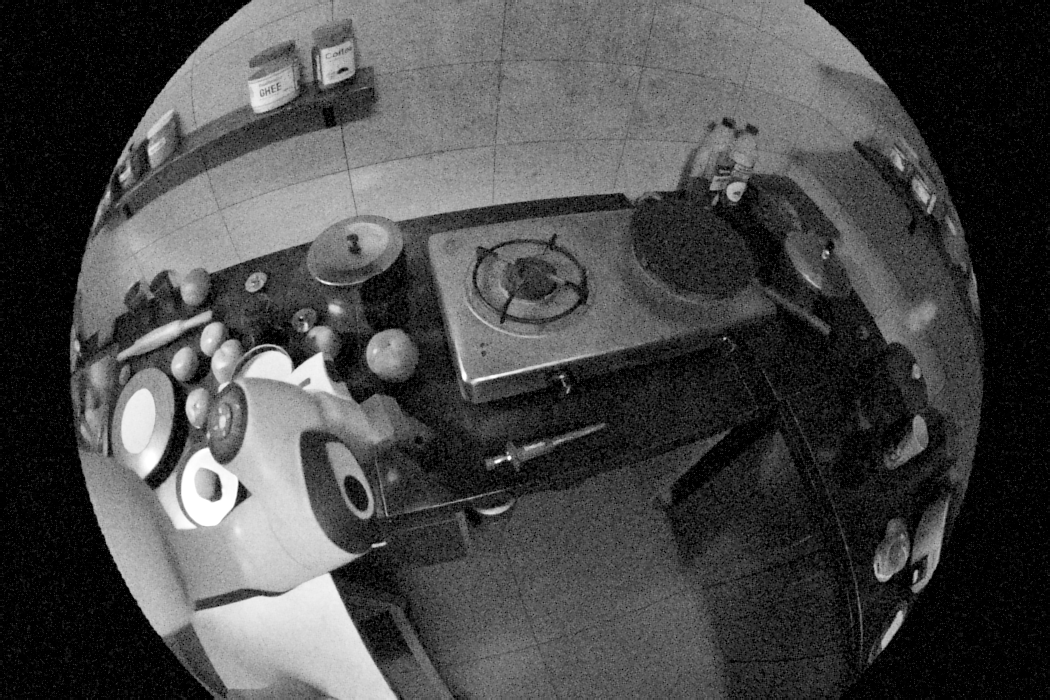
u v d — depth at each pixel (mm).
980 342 353
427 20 548
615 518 1448
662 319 708
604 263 764
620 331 686
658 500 1435
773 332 842
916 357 771
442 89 688
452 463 647
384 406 485
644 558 1374
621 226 825
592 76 740
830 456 693
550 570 1338
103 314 678
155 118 395
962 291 409
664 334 691
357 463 363
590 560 1364
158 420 576
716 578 1120
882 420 621
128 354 645
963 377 557
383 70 612
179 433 607
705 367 777
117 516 100
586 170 957
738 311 737
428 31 570
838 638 572
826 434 719
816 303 761
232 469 282
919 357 758
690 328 703
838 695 430
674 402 733
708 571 1164
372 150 752
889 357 724
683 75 765
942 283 610
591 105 804
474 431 678
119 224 534
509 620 1236
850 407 712
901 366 701
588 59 702
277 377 547
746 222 1046
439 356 744
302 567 305
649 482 1414
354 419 426
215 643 474
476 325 670
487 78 694
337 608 580
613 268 759
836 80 709
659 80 772
